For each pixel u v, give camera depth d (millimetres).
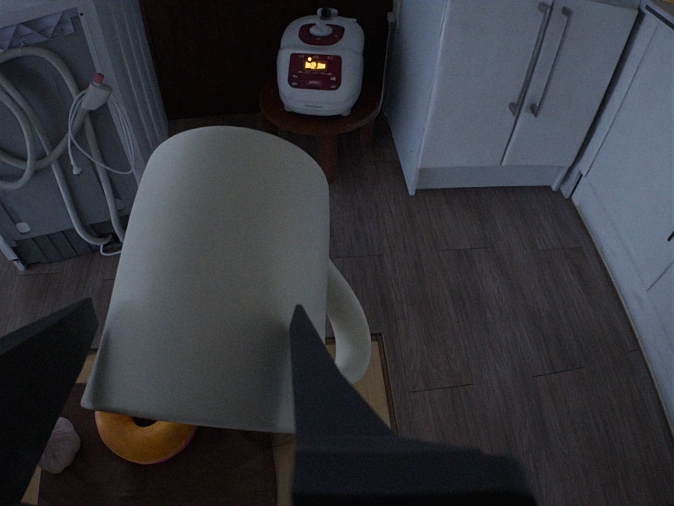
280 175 141
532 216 1580
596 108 1292
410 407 1151
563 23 1046
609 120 1282
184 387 106
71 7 790
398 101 1642
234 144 139
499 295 1369
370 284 1387
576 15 1023
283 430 112
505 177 1602
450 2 1004
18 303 1300
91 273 1385
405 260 1445
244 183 134
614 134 1262
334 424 72
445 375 1208
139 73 1279
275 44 1707
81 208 1252
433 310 1334
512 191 1656
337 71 1318
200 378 108
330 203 1590
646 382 1174
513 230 1535
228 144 139
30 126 920
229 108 1923
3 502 84
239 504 363
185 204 129
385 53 1740
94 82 916
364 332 184
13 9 756
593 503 967
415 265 1434
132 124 1103
